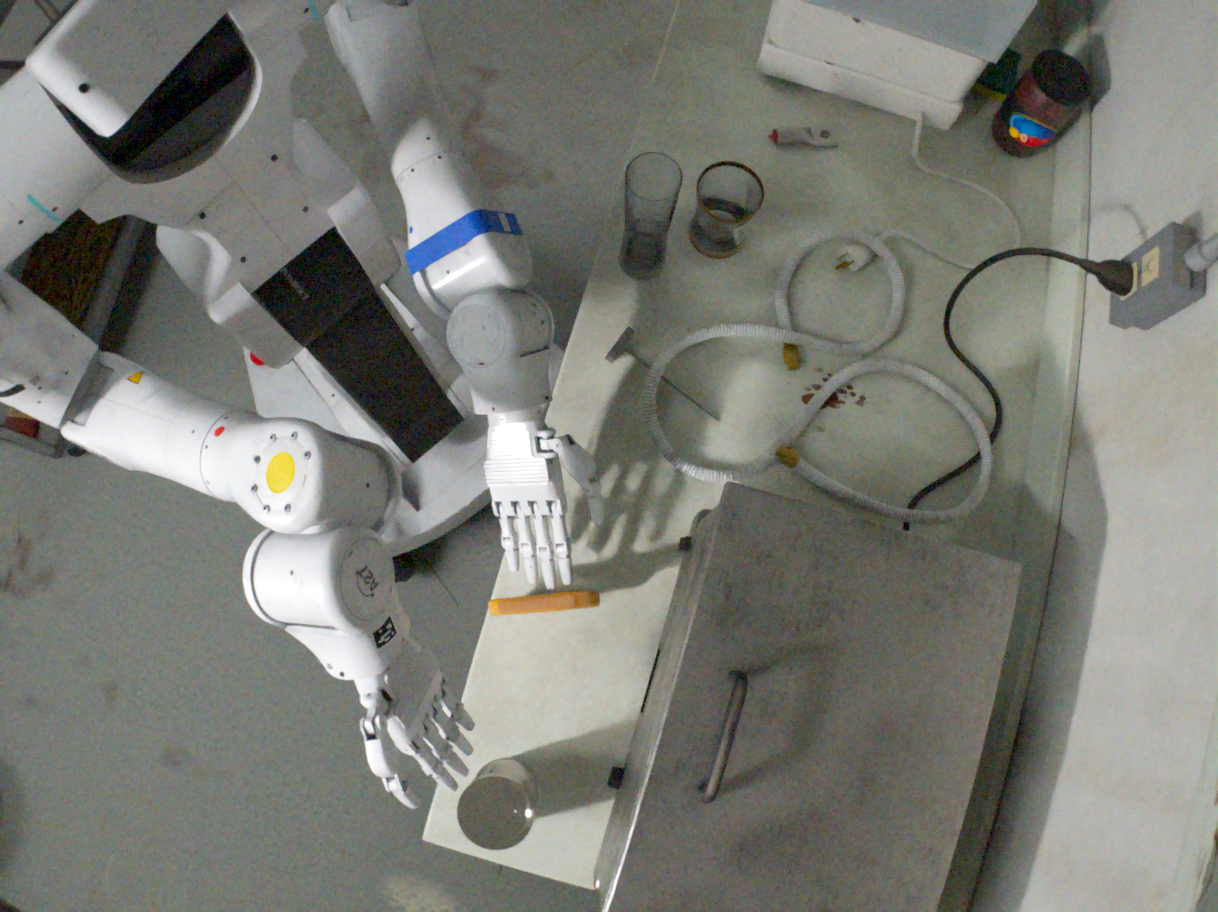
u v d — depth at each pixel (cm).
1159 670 60.4
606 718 88.9
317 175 72.0
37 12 209.1
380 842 164.0
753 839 64.7
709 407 96.1
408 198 78.3
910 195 102.3
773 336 94.5
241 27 46.7
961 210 102.0
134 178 51.4
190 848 162.4
